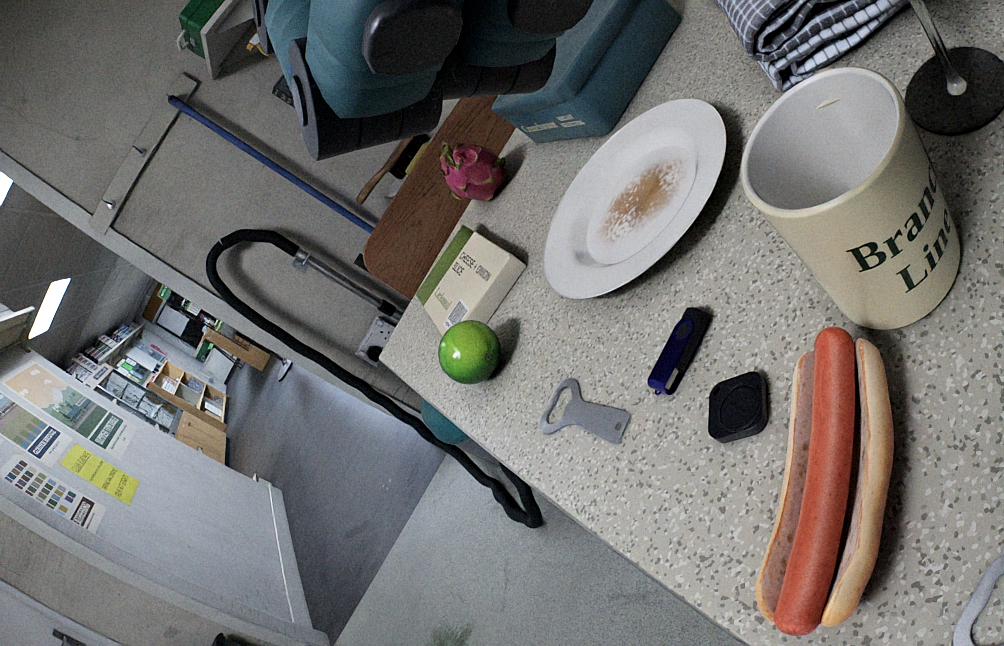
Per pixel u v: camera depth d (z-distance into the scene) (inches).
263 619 73.85
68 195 55.74
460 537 67.28
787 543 7.39
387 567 77.22
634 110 21.81
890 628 5.94
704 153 15.24
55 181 54.68
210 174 63.48
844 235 7.10
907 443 7.36
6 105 49.75
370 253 38.50
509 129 40.26
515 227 25.39
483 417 19.12
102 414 109.38
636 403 13.56
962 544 5.66
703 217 14.99
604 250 18.00
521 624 50.79
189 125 61.44
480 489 69.56
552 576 51.50
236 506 115.46
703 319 12.68
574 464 14.21
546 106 23.27
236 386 349.67
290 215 68.41
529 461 15.80
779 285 11.56
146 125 58.41
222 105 62.83
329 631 80.47
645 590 42.10
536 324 19.50
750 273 12.50
